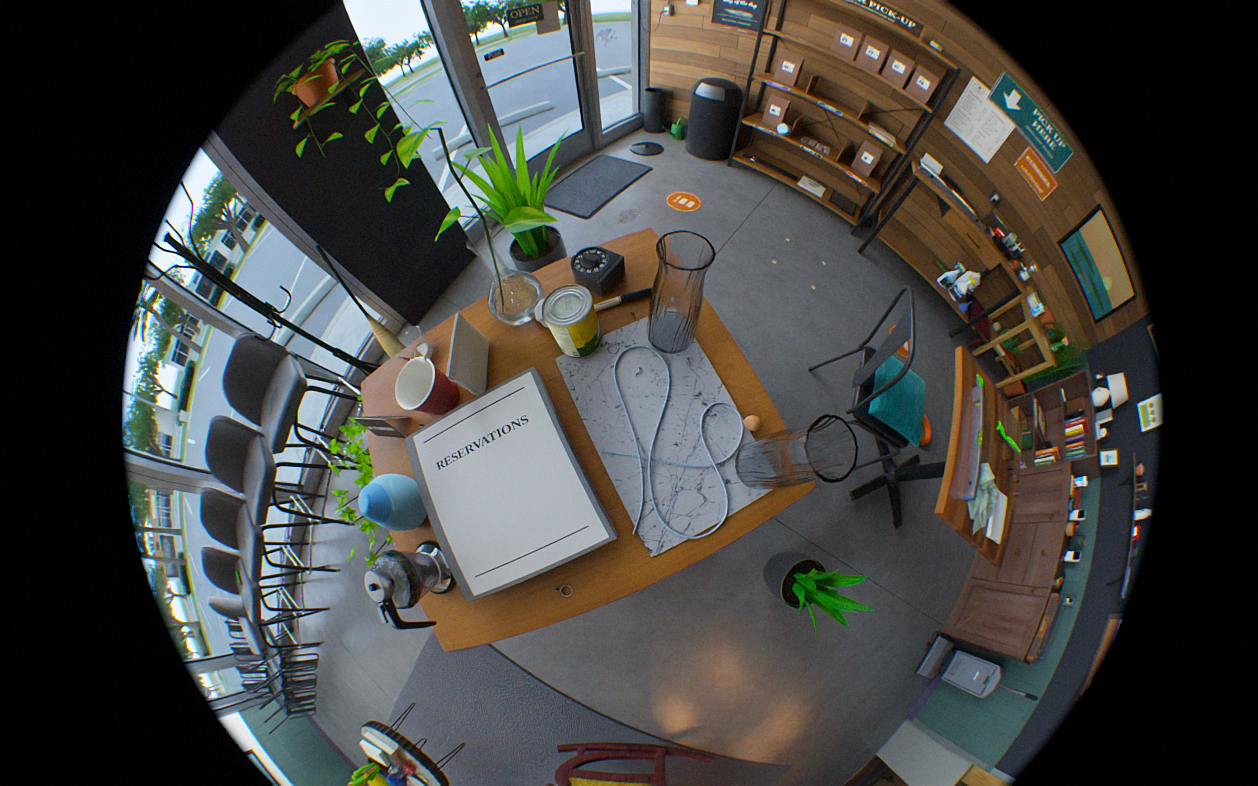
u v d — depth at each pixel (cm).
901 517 124.5
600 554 42.3
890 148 104.9
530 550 38.9
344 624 107.2
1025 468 97.3
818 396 144.0
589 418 46.6
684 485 44.4
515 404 44.0
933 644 101.9
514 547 38.8
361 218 77.9
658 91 163.1
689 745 100.1
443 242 134.9
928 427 137.1
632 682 112.1
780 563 110.6
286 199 34.0
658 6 69.8
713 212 172.7
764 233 169.2
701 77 134.7
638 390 47.6
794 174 174.5
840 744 90.4
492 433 42.7
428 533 42.2
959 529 57.4
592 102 143.7
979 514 56.0
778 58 88.3
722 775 90.3
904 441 93.4
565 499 41.1
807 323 153.7
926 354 152.3
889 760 63.5
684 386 47.8
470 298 157.1
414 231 112.0
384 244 100.0
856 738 90.1
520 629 39.1
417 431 41.8
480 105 88.4
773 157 179.9
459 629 38.4
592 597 40.8
